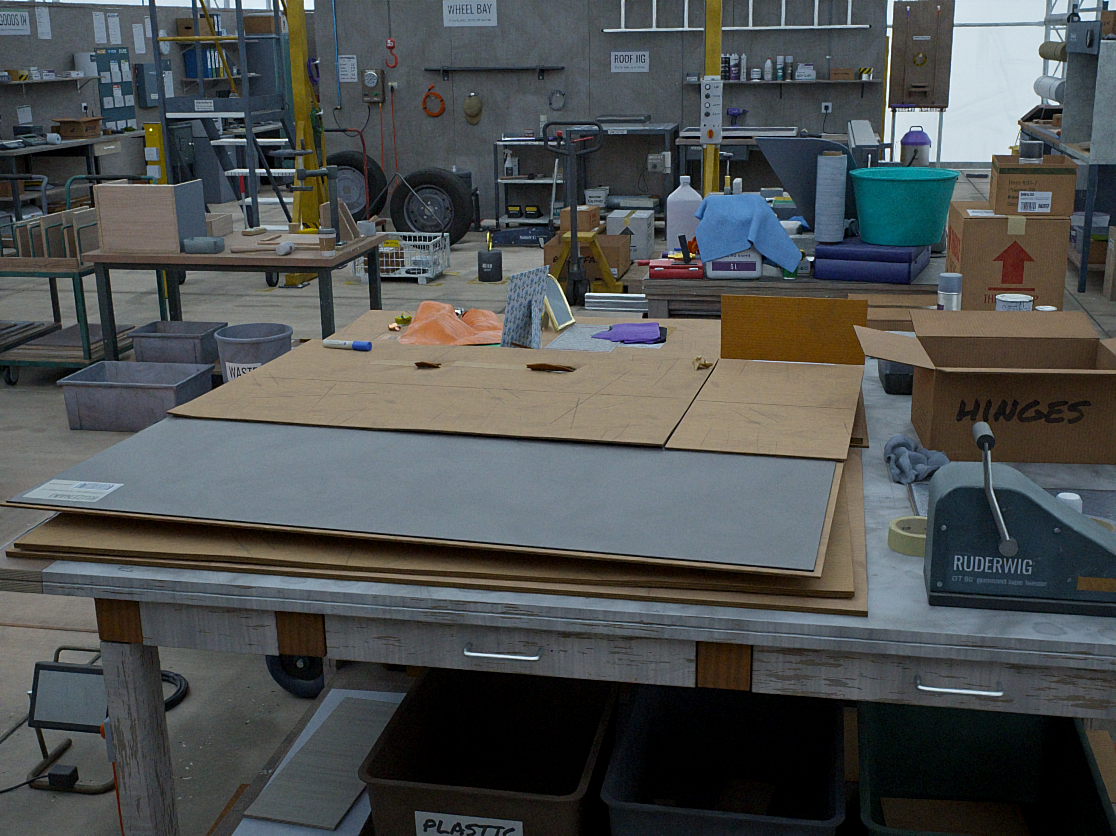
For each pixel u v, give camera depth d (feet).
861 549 7.365
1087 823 7.668
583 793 7.588
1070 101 31.685
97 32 42.566
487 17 39.030
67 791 10.440
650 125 37.800
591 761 7.919
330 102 40.696
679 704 9.249
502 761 9.505
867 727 8.975
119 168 44.243
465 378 10.340
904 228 14.469
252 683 12.136
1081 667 6.329
